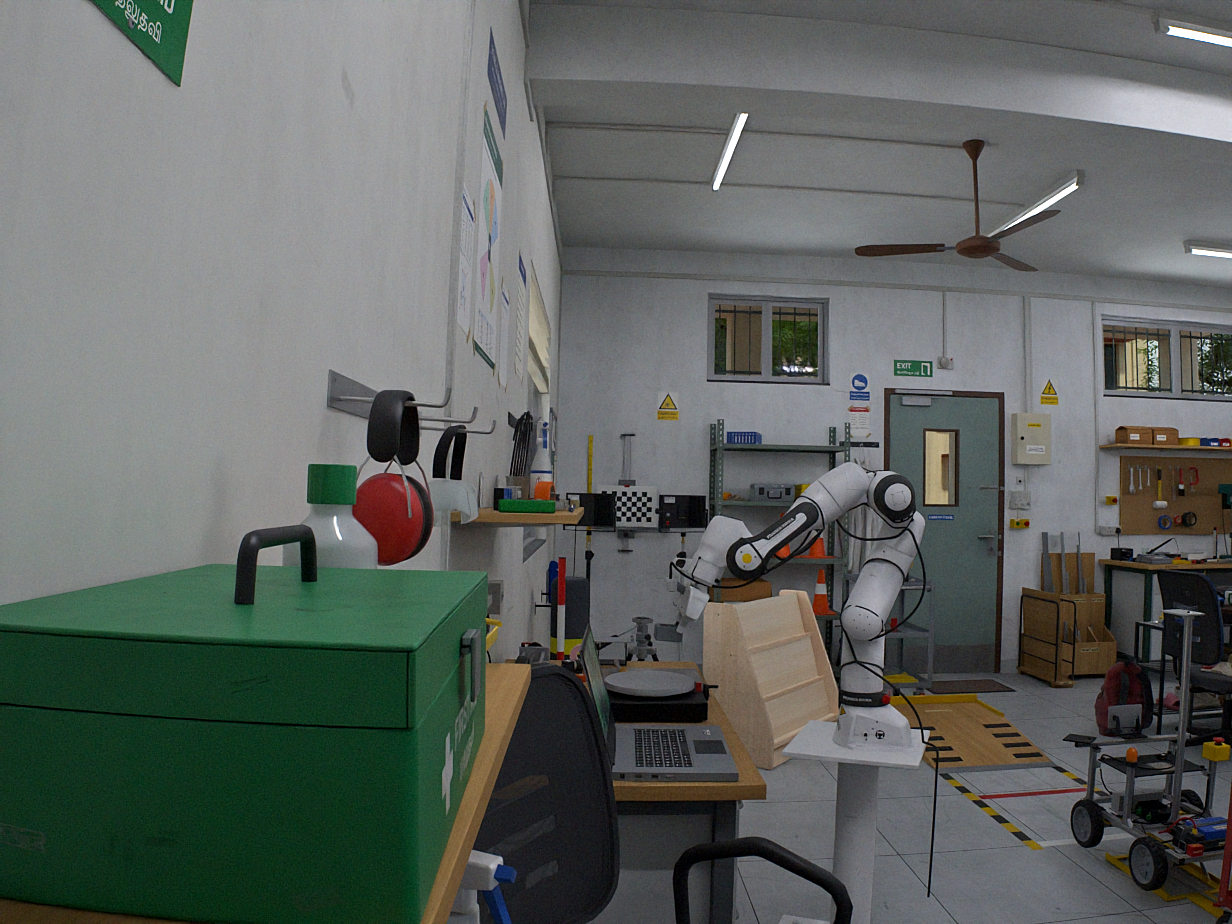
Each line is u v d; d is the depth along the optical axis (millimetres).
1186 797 2824
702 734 1833
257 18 656
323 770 308
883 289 6283
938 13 2933
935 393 6245
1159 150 3281
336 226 918
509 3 2380
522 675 806
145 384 523
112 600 382
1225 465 6376
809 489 2185
